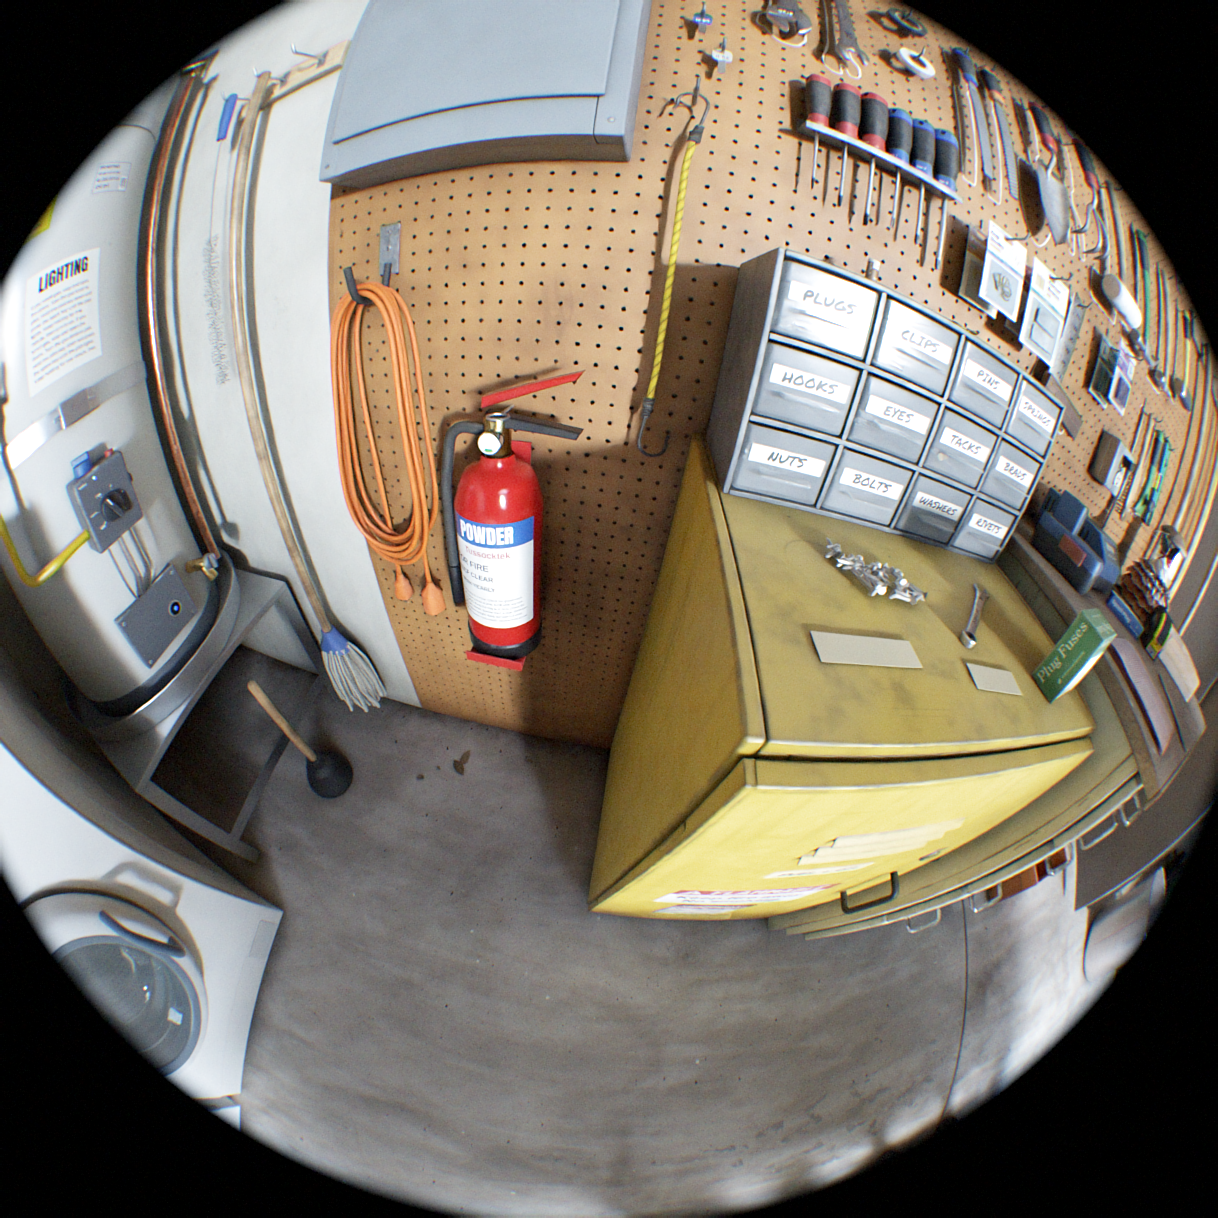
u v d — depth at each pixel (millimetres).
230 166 210
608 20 98
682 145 263
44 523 185
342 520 676
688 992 536
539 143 242
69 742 281
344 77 122
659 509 579
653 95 217
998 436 252
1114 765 111
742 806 173
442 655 882
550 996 524
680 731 290
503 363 473
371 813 802
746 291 310
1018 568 320
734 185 288
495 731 1047
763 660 202
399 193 318
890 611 245
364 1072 257
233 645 620
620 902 482
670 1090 320
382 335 455
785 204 290
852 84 127
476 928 633
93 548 284
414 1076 291
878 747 161
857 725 170
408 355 473
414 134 210
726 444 358
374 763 910
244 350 400
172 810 392
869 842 207
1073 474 356
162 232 250
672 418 492
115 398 278
